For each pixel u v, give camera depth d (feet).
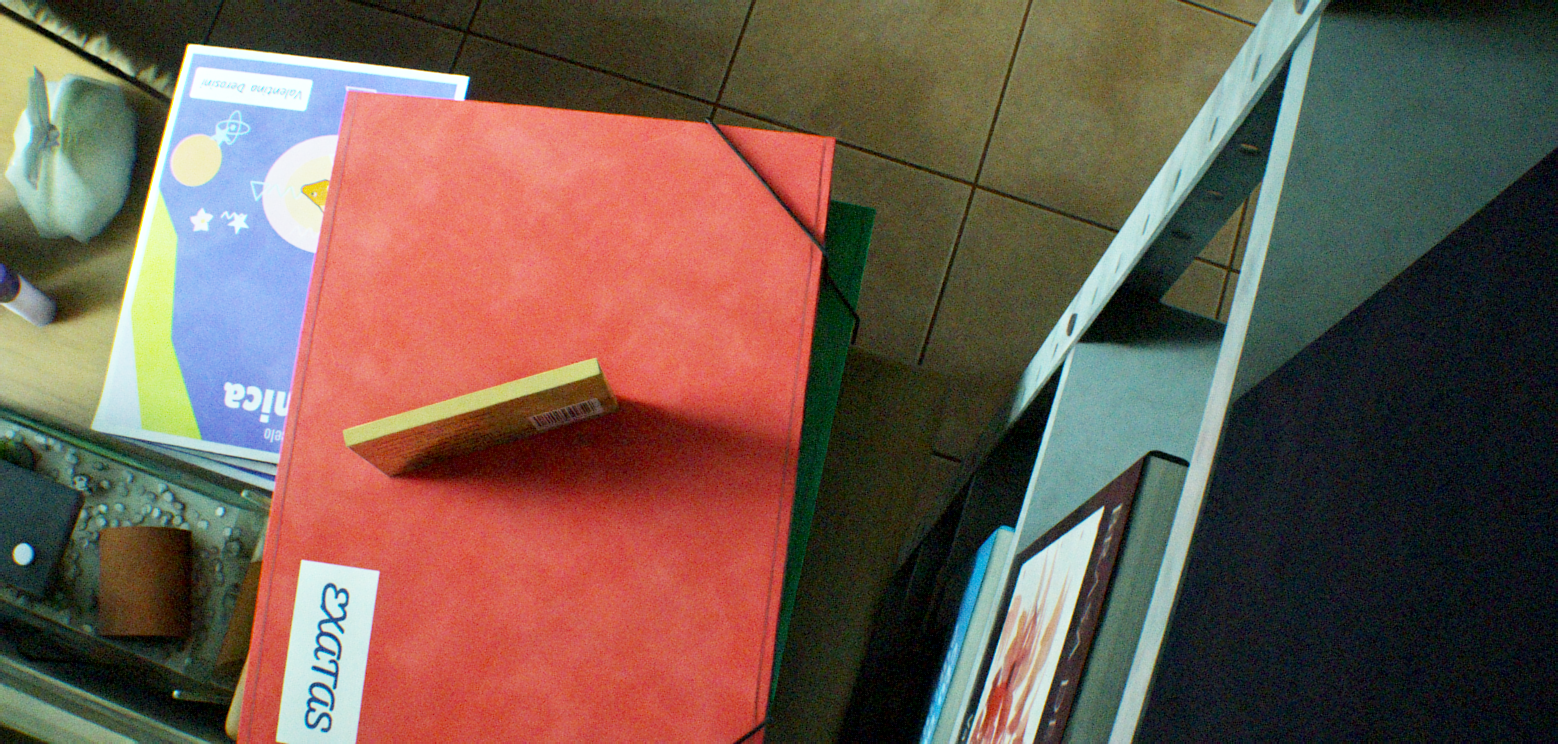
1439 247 0.840
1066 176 6.891
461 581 2.782
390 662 2.758
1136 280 2.393
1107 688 1.524
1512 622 0.601
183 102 3.834
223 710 4.499
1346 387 0.946
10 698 3.264
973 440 6.680
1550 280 0.666
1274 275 1.269
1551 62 1.305
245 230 3.770
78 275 3.995
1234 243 6.838
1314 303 1.264
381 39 7.009
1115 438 2.400
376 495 2.813
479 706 2.741
